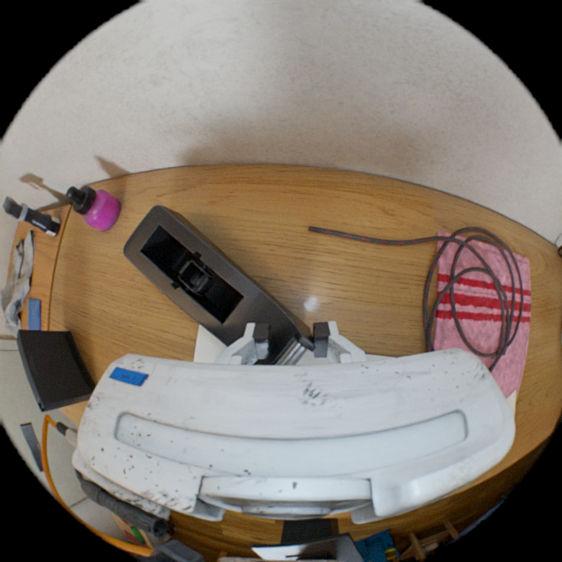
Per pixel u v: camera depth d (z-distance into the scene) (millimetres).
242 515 885
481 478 137
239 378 93
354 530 782
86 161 210
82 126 139
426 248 205
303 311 208
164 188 245
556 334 153
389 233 211
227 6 52
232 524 870
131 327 223
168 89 125
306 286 211
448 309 189
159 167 253
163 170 251
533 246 184
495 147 111
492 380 63
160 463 53
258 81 125
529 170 102
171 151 220
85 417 62
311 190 225
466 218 204
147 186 249
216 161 243
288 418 74
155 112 152
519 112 55
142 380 88
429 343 182
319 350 135
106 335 225
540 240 182
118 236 243
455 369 80
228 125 180
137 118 155
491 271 179
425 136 145
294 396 83
